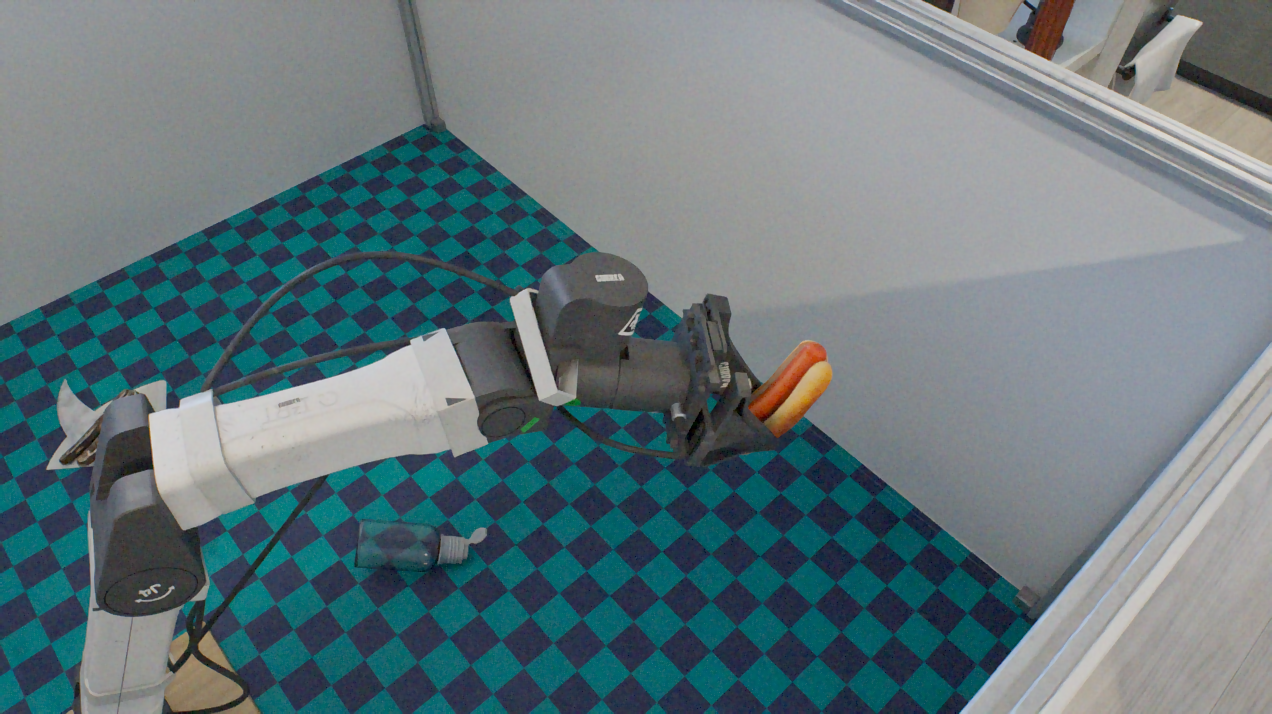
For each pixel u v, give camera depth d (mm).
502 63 1211
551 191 1303
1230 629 1665
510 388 594
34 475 1042
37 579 959
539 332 604
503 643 918
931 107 712
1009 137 673
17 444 1070
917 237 799
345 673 897
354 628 927
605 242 1260
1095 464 781
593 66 1047
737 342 1131
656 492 1034
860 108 769
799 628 931
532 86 1182
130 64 1107
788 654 913
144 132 1169
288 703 878
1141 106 588
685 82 933
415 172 1403
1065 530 855
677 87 947
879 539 997
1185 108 2726
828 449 1074
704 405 681
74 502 1020
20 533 994
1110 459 765
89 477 1041
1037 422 808
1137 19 1452
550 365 607
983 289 772
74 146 1119
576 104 1121
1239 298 603
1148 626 1668
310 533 997
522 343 644
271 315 1206
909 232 803
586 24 1013
